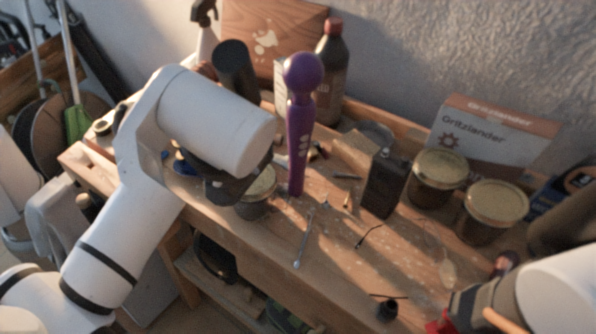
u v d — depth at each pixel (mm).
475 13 549
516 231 567
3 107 1491
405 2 604
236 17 865
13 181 1103
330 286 587
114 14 1258
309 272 606
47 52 1487
